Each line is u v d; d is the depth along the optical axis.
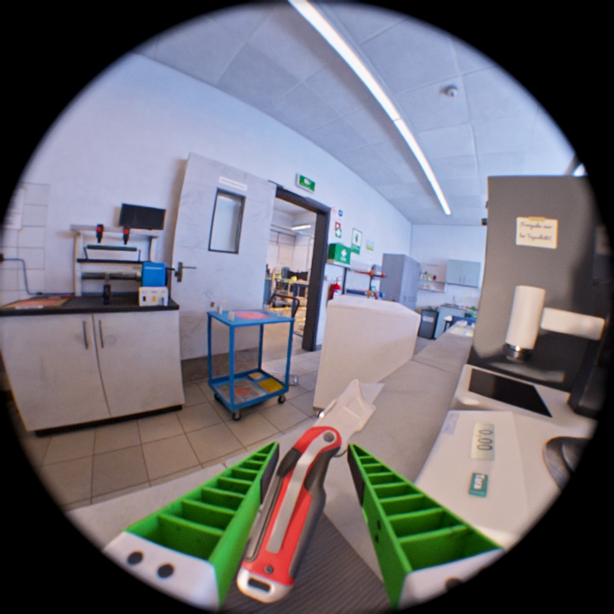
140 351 1.093
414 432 0.247
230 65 1.117
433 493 0.118
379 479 0.078
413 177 2.795
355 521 0.126
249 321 1.340
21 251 0.752
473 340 0.469
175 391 1.292
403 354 1.294
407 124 1.671
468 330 1.178
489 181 0.396
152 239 1.401
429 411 0.298
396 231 4.517
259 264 2.122
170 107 1.187
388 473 0.079
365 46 0.891
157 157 1.277
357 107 1.586
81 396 0.836
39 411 0.650
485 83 0.875
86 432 0.852
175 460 0.916
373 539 0.051
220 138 1.588
